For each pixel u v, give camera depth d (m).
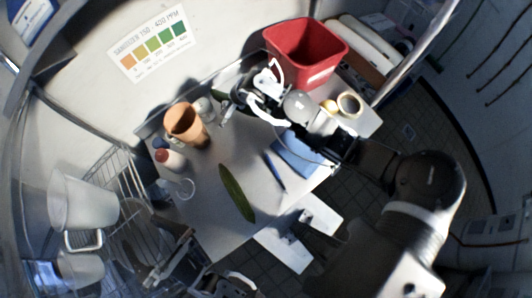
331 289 0.165
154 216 0.313
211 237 0.444
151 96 0.436
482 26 0.528
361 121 0.556
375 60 0.529
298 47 0.596
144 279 0.208
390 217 0.185
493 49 0.539
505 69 0.501
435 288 0.102
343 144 0.359
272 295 1.102
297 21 0.487
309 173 0.483
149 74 0.378
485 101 0.985
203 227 0.451
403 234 0.155
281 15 0.496
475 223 0.715
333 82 0.601
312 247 0.409
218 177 0.495
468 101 1.224
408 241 0.148
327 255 0.292
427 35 0.280
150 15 0.259
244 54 0.557
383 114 1.572
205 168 0.502
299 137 0.353
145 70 0.356
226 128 0.540
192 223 0.454
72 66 0.192
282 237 0.788
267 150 0.521
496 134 0.963
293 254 0.791
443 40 1.124
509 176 0.825
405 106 1.618
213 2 0.331
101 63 0.253
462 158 1.448
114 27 0.218
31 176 0.182
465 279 0.536
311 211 0.856
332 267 0.204
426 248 0.135
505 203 0.912
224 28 0.419
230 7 0.371
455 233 0.881
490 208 1.225
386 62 0.516
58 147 0.265
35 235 0.212
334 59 0.450
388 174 0.236
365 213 1.297
